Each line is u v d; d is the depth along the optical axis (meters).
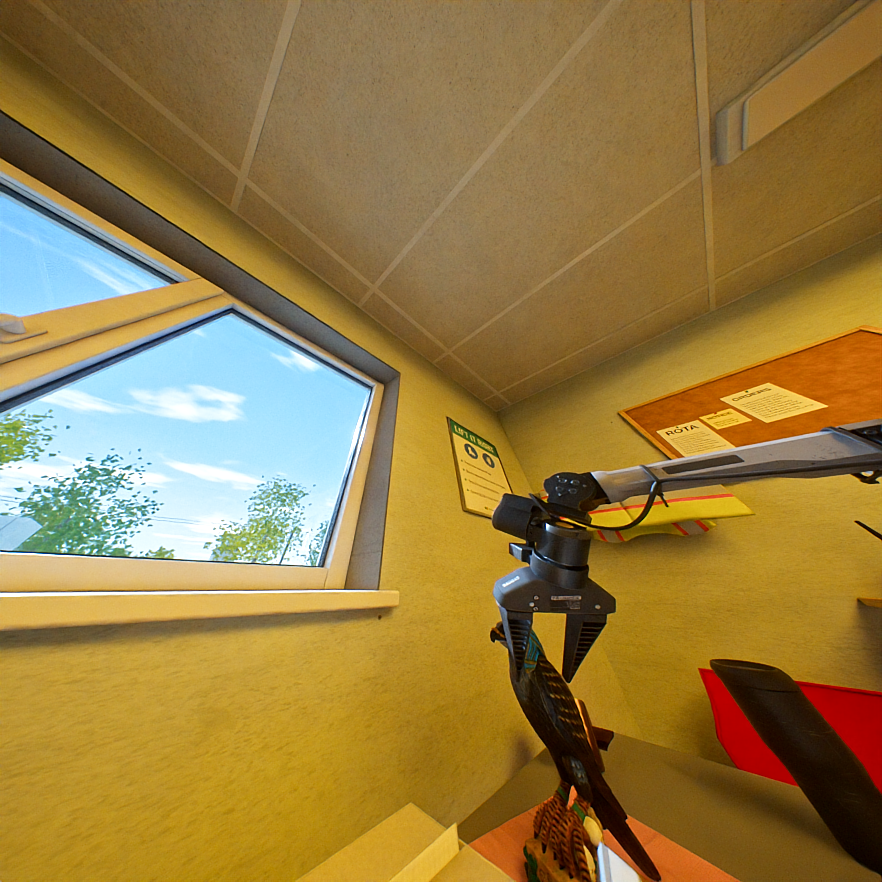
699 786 0.338
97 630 0.233
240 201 0.928
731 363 1.103
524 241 1.035
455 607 0.539
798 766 0.283
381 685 0.361
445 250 1.063
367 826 0.273
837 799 0.261
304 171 0.861
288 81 0.707
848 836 0.252
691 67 0.687
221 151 0.821
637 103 0.739
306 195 0.913
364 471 0.757
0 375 0.365
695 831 0.276
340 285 1.187
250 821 0.228
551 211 0.952
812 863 0.244
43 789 0.181
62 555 0.311
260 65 0.685
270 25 0.636
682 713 0.704
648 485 0.275
